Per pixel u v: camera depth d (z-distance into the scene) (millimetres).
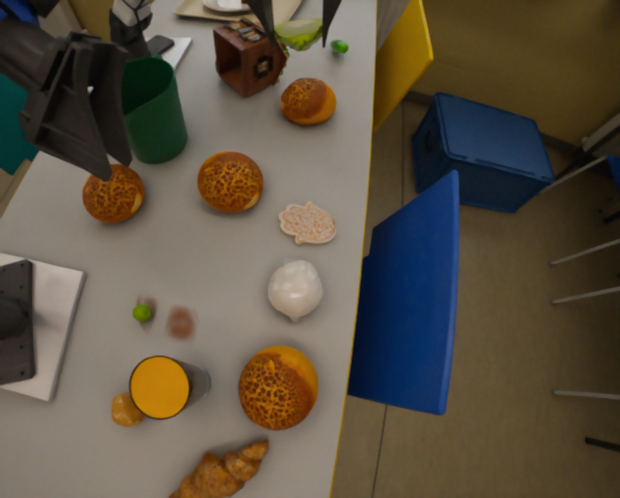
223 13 782
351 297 488
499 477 975
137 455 362
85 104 226
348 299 486
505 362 1173
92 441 361
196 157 570
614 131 1182
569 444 1034
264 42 546
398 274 562
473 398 1106
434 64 1486
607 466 1004
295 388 366
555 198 1572
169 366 293
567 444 1034
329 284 494
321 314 473
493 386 1129
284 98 587
